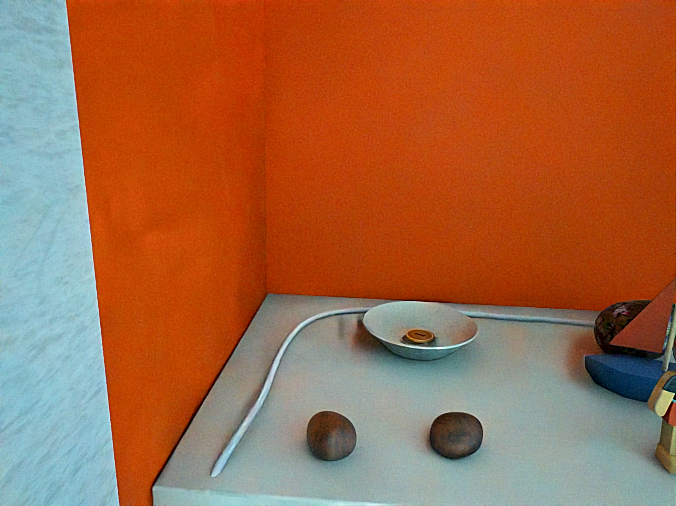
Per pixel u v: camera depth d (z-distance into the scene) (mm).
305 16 504
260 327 493
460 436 309
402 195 545
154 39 265
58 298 193
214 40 360
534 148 522
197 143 336
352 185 546
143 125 257
